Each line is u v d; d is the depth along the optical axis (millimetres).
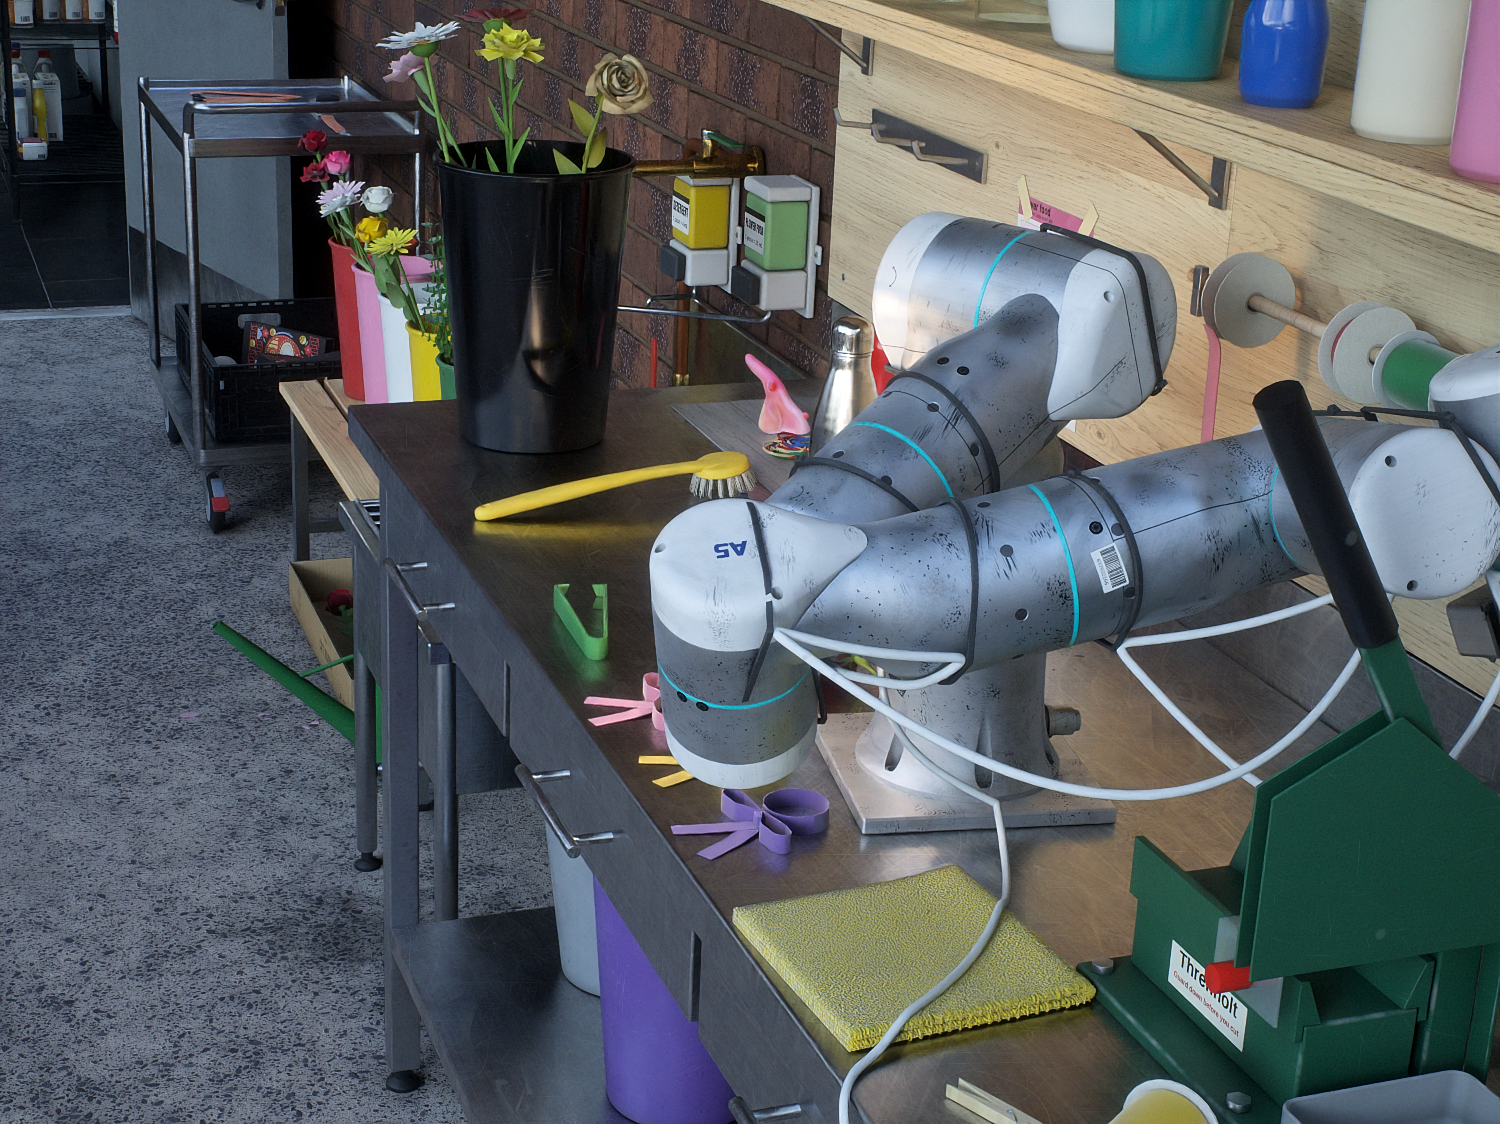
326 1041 3149
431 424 2718
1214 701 2035
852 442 1561
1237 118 1647
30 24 7939
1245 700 2040
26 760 3933
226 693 4232
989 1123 1404
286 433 5108
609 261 2586
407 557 2673
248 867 3607
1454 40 1609
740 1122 1582
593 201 2534
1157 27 1866
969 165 2529
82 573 4774
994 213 2496
